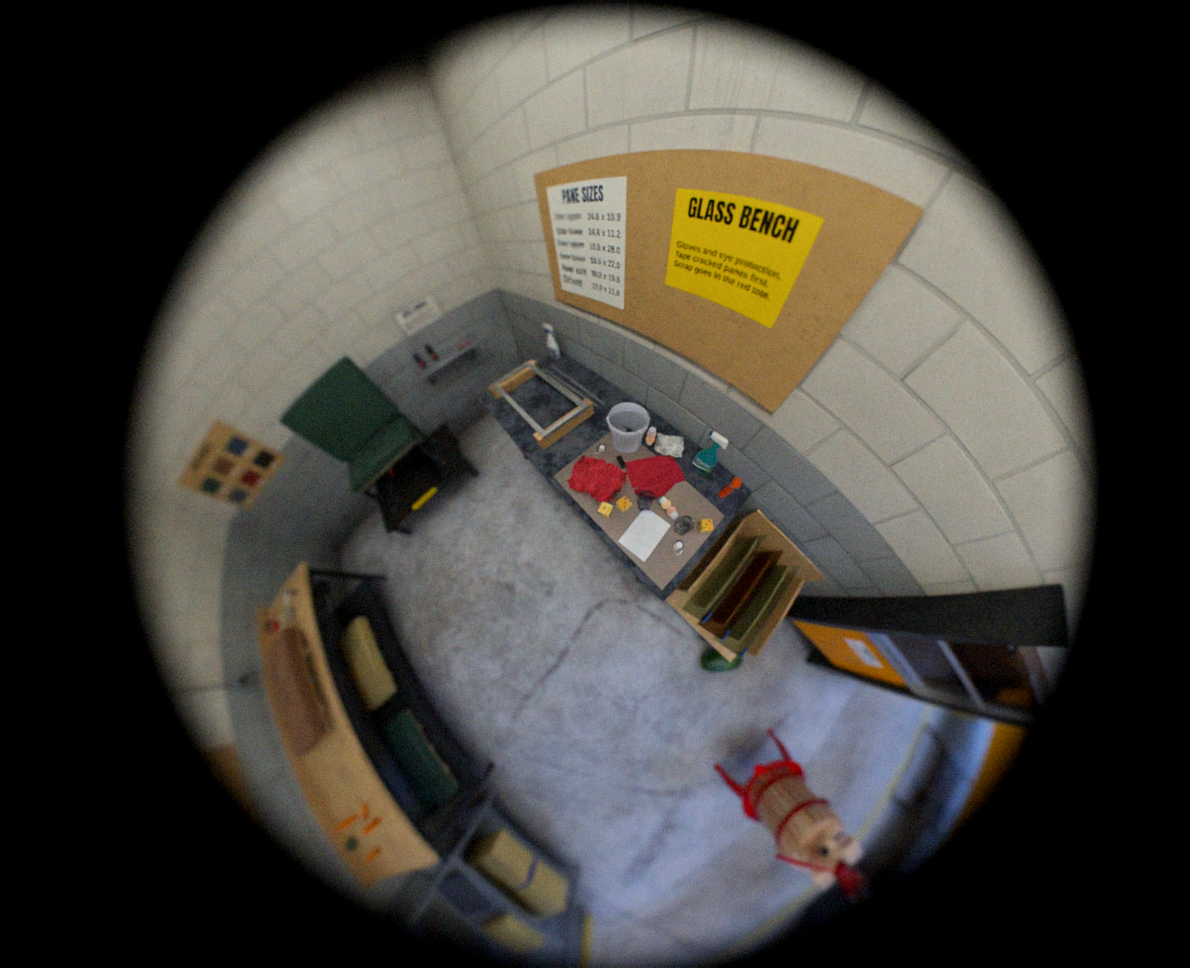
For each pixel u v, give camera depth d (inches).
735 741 42.00
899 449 14.46
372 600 52.68
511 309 61.67
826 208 6.99
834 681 45.20
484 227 36.21
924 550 15.35
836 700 42.11
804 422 23.30
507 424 47.92
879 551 21.94
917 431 12.00
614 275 27.68
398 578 64.20
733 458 38.83
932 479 12.22
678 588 46.99
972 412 6.71
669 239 18.27
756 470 35.93
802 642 52.80
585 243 25.61
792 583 42.06
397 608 59.59
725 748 41.36
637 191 15.08
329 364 35.09
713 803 32.89
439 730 37.86
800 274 12.50
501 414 49.38
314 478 47.06
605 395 50.55
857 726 35.81
